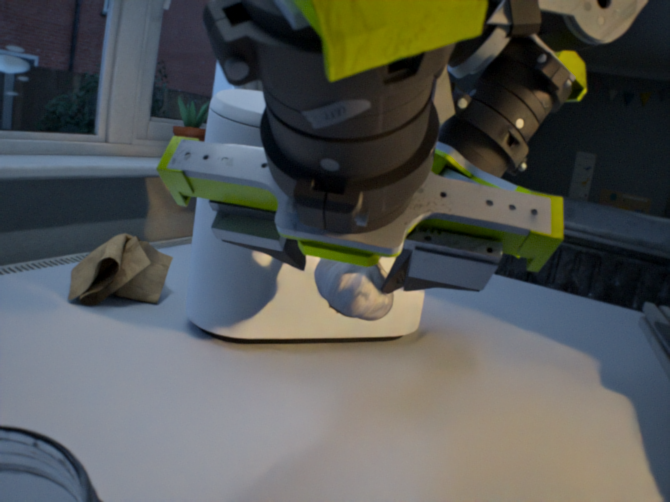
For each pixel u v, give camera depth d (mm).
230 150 207
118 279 461
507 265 1395
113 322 417
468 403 359
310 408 328
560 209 175
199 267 404
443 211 181
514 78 272
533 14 250
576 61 273
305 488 242
